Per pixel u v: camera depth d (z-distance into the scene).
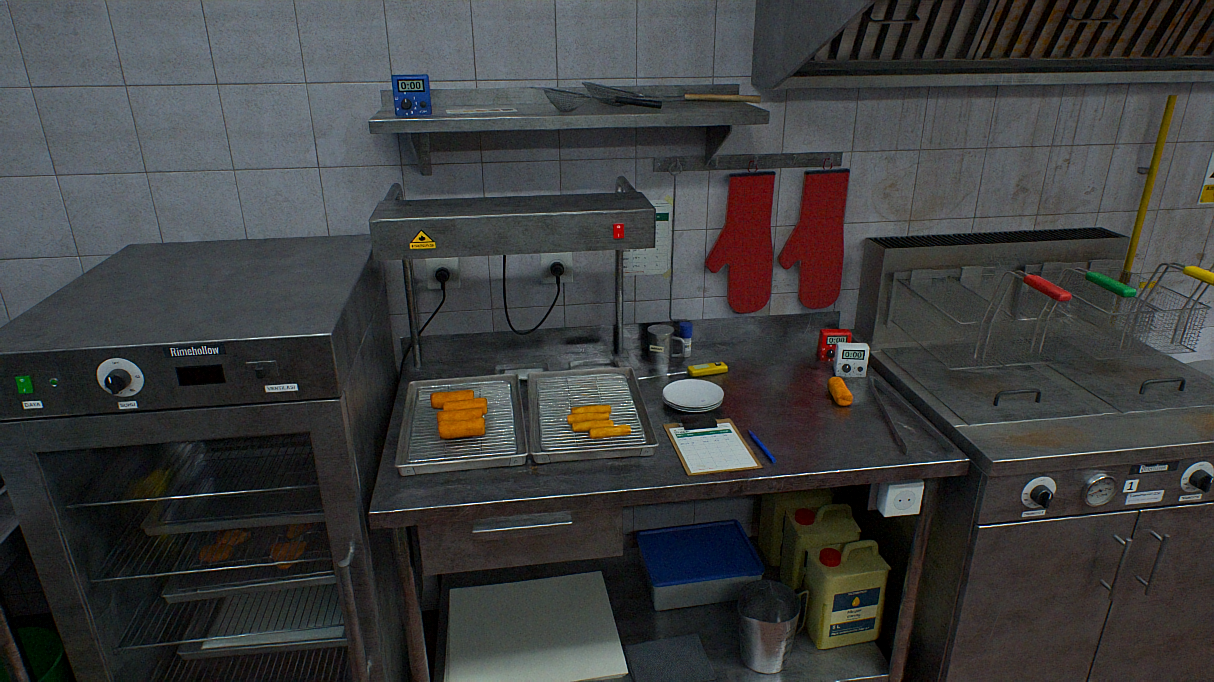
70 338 1.352
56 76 1.764
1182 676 2.005
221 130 1.859
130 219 1.905
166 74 1.796
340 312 1.468
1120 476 1.705
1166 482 1.733
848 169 2.097
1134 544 1.793
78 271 1.933
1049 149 2.205
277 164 1.908
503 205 1.642
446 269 2.021
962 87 2.097
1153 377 1.989
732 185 2.062
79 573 1.498
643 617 2.156
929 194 2.203
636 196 1.718
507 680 1.942
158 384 1.359
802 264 2.182
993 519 1.697
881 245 2.132
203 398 1.381
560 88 1.936
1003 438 1.715
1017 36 1.920
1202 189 2.328
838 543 2.135
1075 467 1.669
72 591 1.490
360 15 1.810
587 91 1.949
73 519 1.526
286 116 1.869
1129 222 2.337
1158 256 2.399
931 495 1.737
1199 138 2.264
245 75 1.822
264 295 1.555
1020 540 1.734
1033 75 1.946
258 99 1.845
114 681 1.591
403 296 2.084
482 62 1.889
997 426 1.765
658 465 1.654
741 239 2.125
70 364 1.322
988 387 1.939
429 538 1.564
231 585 1.811
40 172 1.835
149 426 1.386
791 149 2.091
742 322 2.242
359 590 1.589
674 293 2.201
